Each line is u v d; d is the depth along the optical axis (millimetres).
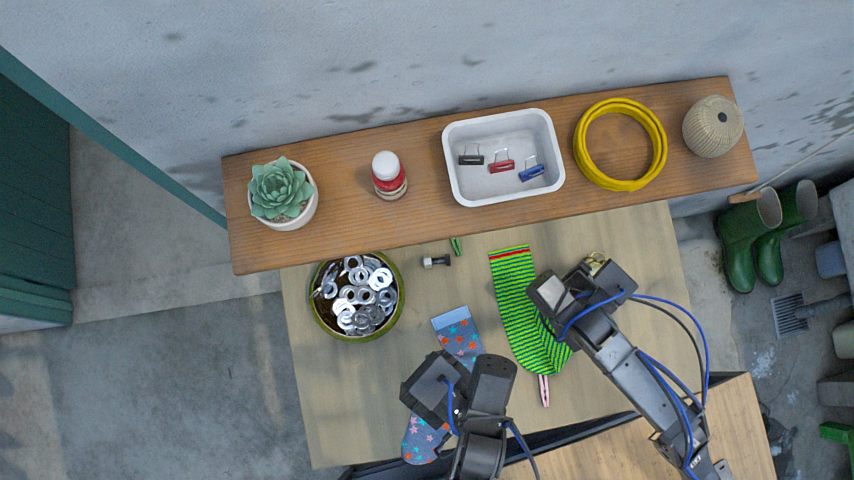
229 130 790
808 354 2113
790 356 2113
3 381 2087
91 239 2196
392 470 1907
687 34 741
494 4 613
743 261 2113
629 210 1344
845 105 1148
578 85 858
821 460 2034
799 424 2063
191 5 509
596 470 1305
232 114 746
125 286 2163
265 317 2146
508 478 1303
